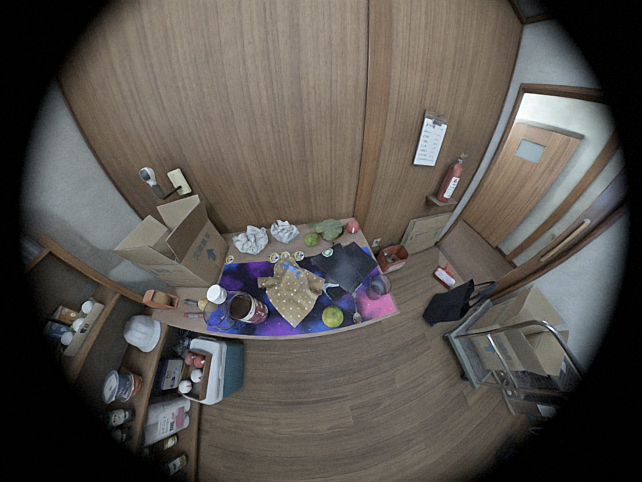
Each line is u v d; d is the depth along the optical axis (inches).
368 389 18.17
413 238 47.14
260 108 15.73
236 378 17.07
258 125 17.48
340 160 24.57
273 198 27.66
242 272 21.30
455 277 41.10
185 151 16.00
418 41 9.08
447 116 18.91
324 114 18.33
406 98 16.90
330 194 29.68
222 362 16.40
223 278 19.81
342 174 26.75
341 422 11.52
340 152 23.45
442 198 31.53
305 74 13.46
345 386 19.57
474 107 16.39
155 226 15.50
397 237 48.73
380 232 43.63
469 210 66.12
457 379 12.92
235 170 21.60
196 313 13.14
